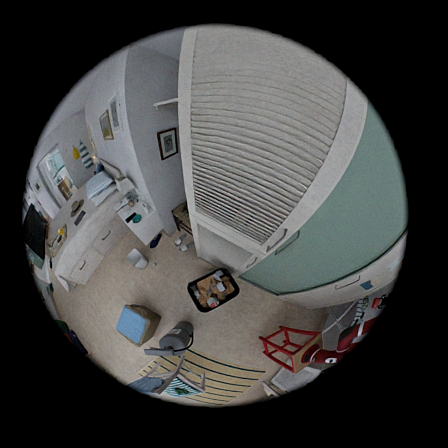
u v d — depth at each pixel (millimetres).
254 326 928
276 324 912
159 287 1172
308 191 264
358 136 76
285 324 890
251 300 1152
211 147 356
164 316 949
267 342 625
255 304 1117
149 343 651
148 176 865
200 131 324
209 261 1290
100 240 1117
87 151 1460
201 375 392
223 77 155
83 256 847
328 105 84
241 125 254
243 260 817
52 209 873
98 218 1013
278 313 1011
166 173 1036
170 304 1060
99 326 511
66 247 579
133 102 375
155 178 946
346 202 232
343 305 578
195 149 394
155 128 660
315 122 139
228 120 255
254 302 1134
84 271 856
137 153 660
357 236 241
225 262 1031
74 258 686
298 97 118
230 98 202
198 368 500
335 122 104
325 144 158
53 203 884
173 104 614
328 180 205
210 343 784
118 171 1077
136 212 1135
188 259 1451
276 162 280
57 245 500
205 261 1454
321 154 180
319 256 448
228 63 111
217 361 599
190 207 679
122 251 1377
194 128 318
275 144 245
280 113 180
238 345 764
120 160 888
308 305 907
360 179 153
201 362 577
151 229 1241
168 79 407
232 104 212
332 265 415
